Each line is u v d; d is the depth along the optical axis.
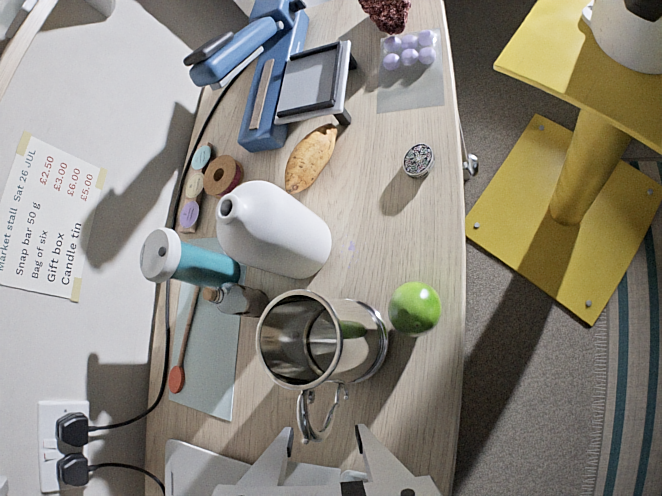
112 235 0.512
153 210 0.590
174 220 0.596
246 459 0.419
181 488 0.432
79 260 0.454
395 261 0.401
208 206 0.568
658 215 0.834
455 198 0.388
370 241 0.422
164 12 0.584
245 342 0.466
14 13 0.318
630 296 0.833
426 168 0.399
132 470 0.492
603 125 0.491
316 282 0.441
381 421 0.360
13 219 0.361
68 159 0.436
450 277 0.368
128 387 0.516
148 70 0.566
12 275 0.358
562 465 0.799
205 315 0.509
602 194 0.929
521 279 1.008
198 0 0.666
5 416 0.320
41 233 0.400
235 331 0.476
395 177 0.428
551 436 0.842
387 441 0.350
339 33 0.543
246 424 0.432
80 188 0.457
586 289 0.895
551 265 0.962
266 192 0.350
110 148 0.506
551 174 1.022
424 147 0.406
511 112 1.147
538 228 1.006
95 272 0.481
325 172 0.478
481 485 0.889
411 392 0.354
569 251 0.945
